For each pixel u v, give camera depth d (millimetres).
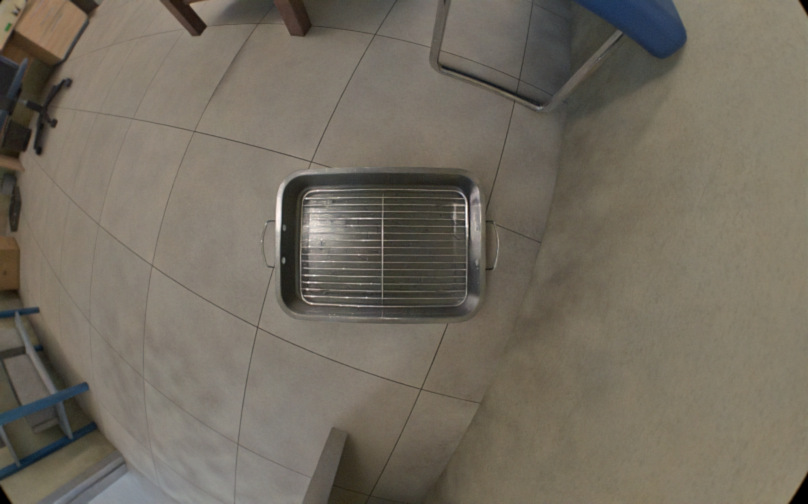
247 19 571
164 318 538
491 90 547
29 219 545
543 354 396
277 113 558
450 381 537
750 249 95
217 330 538
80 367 523
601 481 160
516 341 505
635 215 278
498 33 569
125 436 515
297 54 564
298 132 556
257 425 530
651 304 214
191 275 543
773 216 69
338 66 563
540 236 549
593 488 163
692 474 70
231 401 531
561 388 314
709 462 61
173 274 543
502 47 567
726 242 126
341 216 547
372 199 549
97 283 539
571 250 423
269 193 550
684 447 95
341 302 542
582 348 308
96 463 350
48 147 561
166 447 519
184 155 554
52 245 541
